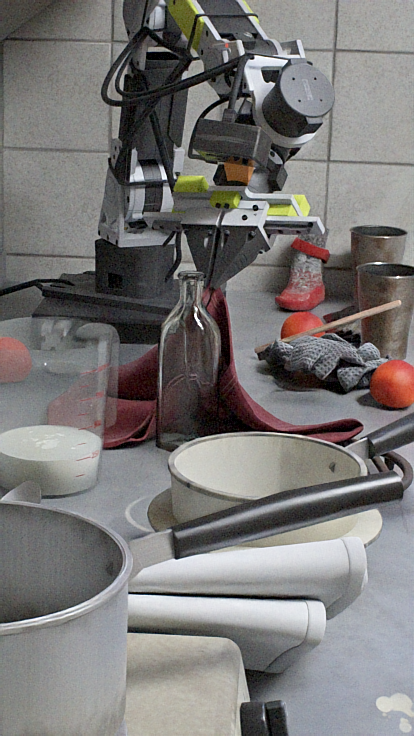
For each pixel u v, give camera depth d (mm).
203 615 1036
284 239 2228
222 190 1605
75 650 812
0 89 2191
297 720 1066
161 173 1962
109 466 1533
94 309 1975
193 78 1636
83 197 2226
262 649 1090
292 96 1572
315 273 2169
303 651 1076
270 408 1728
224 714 925
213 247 1595
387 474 967
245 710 958
